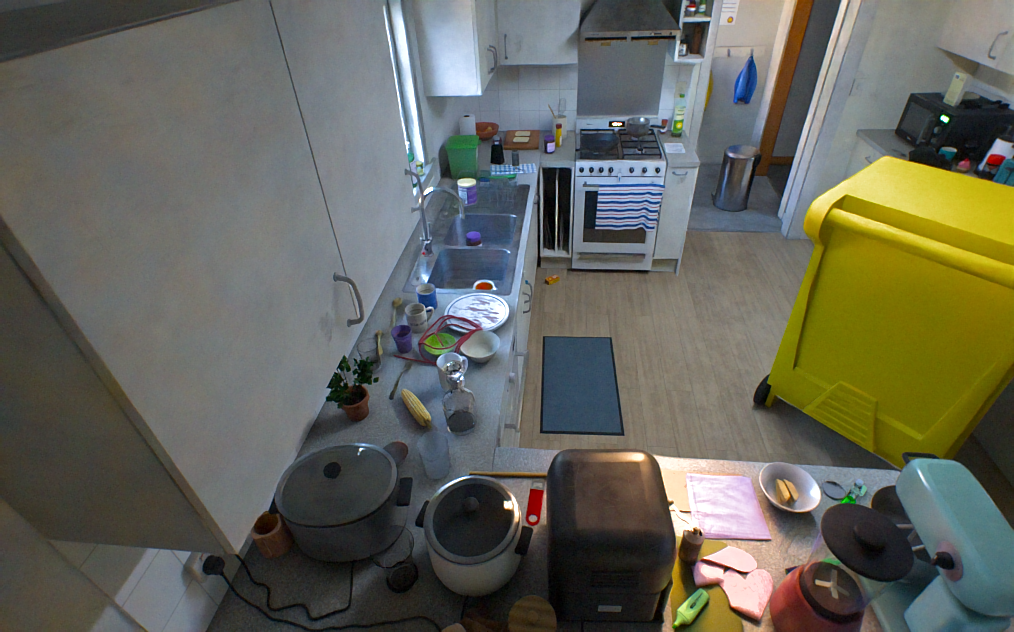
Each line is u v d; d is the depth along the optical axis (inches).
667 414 112.24
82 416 24.53
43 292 19.94
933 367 81.36
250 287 32.20
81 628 35.75
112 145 22.20
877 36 132.80
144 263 24.07
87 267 21.22
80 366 22.31
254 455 33.15
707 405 113.85
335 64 42.76
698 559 51.52
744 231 173.77
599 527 41.65
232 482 31.02
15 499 30.23
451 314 83.48
